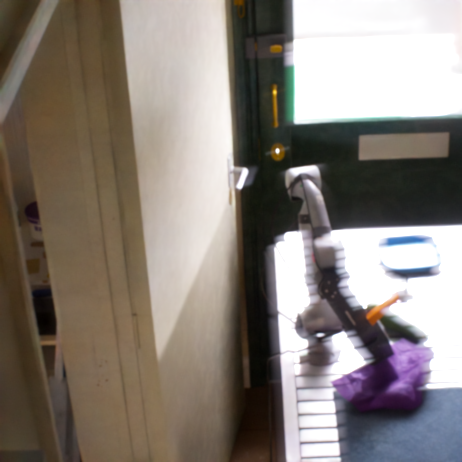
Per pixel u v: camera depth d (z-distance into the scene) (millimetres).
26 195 3458
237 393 3594
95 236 2351
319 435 2369
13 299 1276
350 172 3415
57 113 2202
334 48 3202
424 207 3488
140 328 2497
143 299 2449
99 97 2183
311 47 3201
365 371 2517
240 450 3585
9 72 1222
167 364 2634
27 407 1343
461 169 3410
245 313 3713
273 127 3325
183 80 2584
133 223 2340
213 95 2914
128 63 2143
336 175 3425
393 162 3391
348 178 3430
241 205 3456
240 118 3286
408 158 3383
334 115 3323
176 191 2599
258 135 3342
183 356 2794
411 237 3049
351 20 3154
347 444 2335
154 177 2397
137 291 2440
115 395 2599
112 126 2230
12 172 3412
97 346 2532
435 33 3174
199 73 2738
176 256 2646
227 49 3185
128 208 2321
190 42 2623
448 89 3273
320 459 2302
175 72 2505
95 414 2649
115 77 2154
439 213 3500
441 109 3310
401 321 2659
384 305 2407
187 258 2760
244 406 3745
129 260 2411
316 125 3323
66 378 2816
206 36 2782
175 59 2496
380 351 2465
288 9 3117
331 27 3166
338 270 2388
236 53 3169
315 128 3327
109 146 2244
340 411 2432
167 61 2429
